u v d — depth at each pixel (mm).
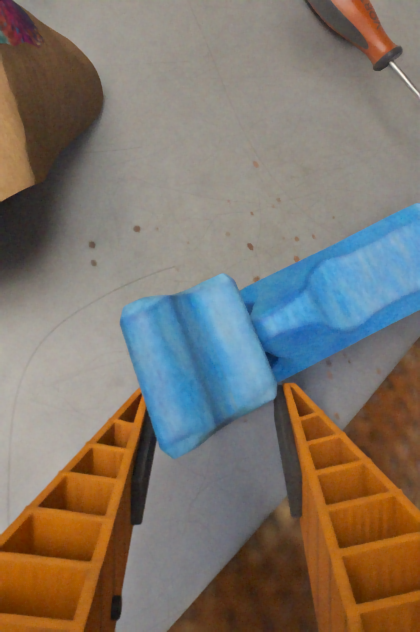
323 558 81
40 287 183
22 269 184
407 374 214
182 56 257
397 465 194
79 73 198
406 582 79
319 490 91
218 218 220
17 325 175
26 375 169
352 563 77
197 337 119
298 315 156
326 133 265
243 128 248
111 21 253
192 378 108
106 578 78
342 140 267
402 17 337
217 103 251
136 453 107
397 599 69
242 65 268
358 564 77
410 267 171
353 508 88
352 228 242
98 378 175
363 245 177
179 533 162
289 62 281
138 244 203
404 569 79
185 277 203
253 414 187
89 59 238
